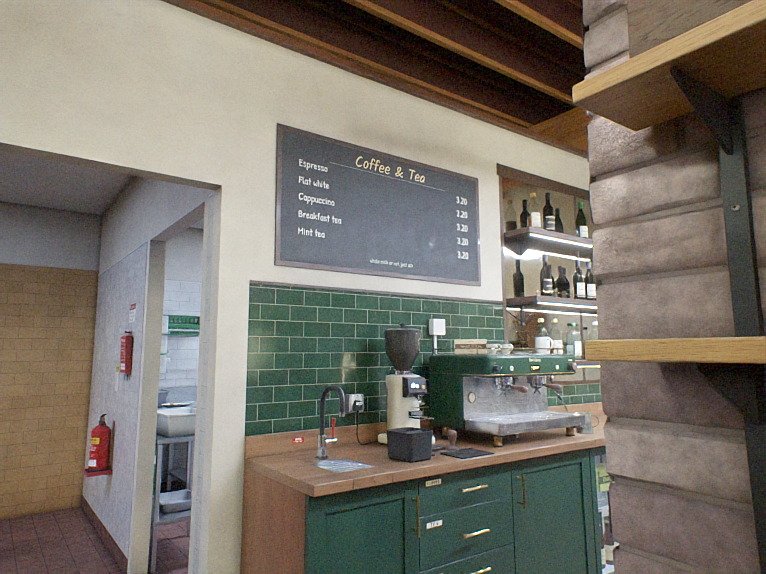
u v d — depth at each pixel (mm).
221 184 2378
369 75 2908
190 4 2348
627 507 790
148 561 3536
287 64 2647
